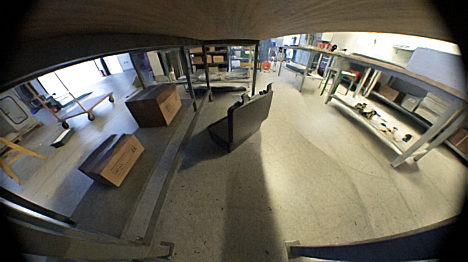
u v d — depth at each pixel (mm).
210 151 938
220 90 1961
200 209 600
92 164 428
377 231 407
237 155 904
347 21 161
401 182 588
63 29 91
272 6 169
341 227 474
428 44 885
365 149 901
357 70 2692
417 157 689
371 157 820
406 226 366
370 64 864
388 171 686
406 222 382
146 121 855
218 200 642
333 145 962
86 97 2583
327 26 237
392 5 60
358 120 1315
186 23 293
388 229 394
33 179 558
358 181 667
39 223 110
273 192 672
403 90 1585
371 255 122
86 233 212
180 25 308
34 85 2501
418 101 1148
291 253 420
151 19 197
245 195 664
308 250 312
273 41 7947
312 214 552
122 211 404
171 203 617
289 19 244
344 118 1343
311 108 1531
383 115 1480
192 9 181
